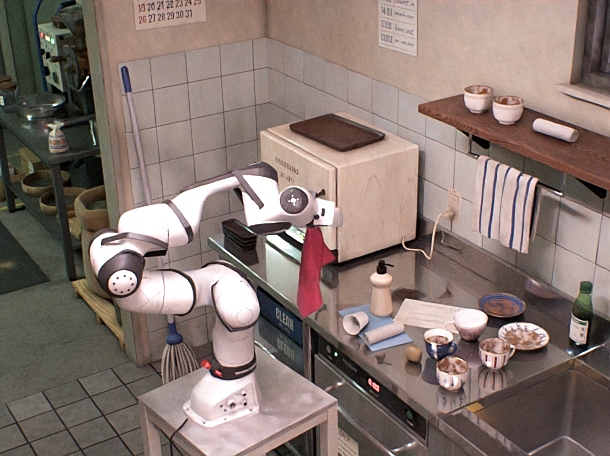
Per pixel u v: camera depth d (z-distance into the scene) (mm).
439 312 2863
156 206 2288
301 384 2679
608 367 2582
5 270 5004
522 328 2748
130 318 4056
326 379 2962
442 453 2443
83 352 4275
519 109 2566
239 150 4035
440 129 3086
